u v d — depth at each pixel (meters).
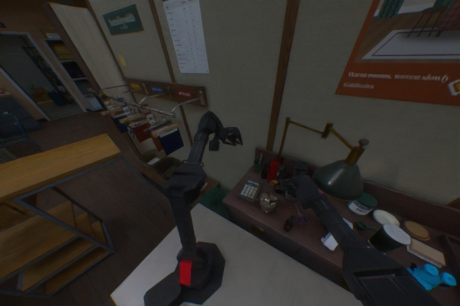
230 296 0.502
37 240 1.045
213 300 0.495
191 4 0.746
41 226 1.131
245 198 0.839
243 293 0.507
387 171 0.689
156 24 0.928
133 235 1.517
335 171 0.491
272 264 0.575
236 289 0.516
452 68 0.438
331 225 0.314
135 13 0.975
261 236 0.815
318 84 0.644
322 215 0.345
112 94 1.525
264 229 0.784
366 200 0.706
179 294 0.472
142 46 1.121
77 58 1.294
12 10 3.322
